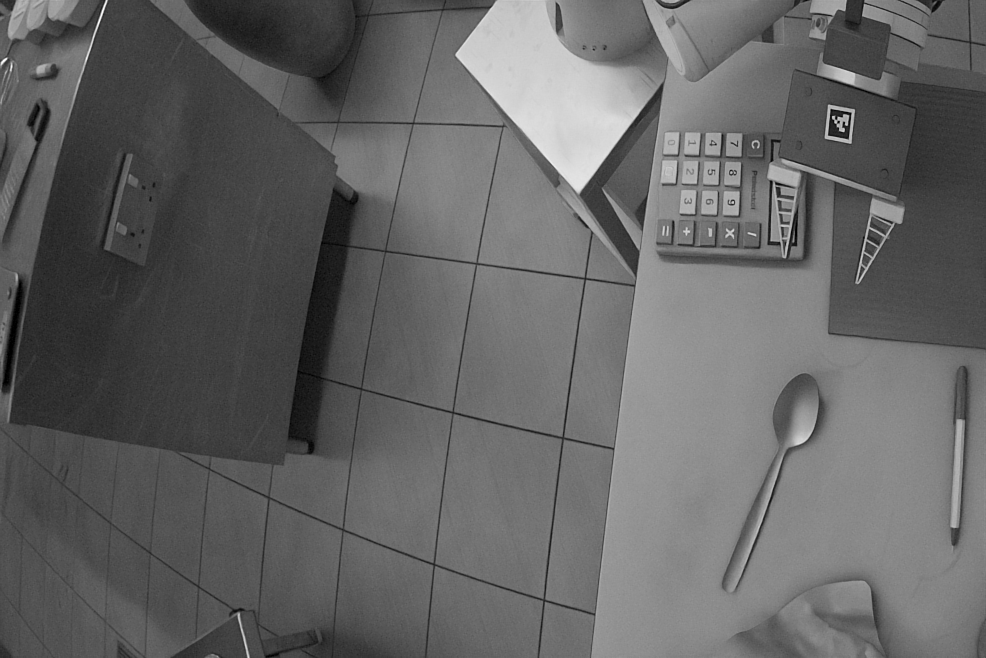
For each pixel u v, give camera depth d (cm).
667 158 64.6
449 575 134.9
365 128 161.0
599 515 133.7
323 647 134.9
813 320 61.3
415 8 166.8
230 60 177.1
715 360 61.7
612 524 59.9
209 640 90.0
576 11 77.4
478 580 134.2
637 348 62.9
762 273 62.8
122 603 144.7
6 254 65.5
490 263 147.9
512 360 142.6
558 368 140.9
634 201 111.3
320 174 138.1
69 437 160.3
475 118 156.2
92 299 76.3
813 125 49.9
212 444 107.8
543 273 145.8
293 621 137.0
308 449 142.7
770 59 67.1
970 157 62.1
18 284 63.3
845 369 60.1
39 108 70.6
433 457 140.6
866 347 60.2
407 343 146.9
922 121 63.5
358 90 164.2
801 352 60.9
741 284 62.8
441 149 155.9
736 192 62.6
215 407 108.6
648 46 83.3
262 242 120.4
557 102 83.4
